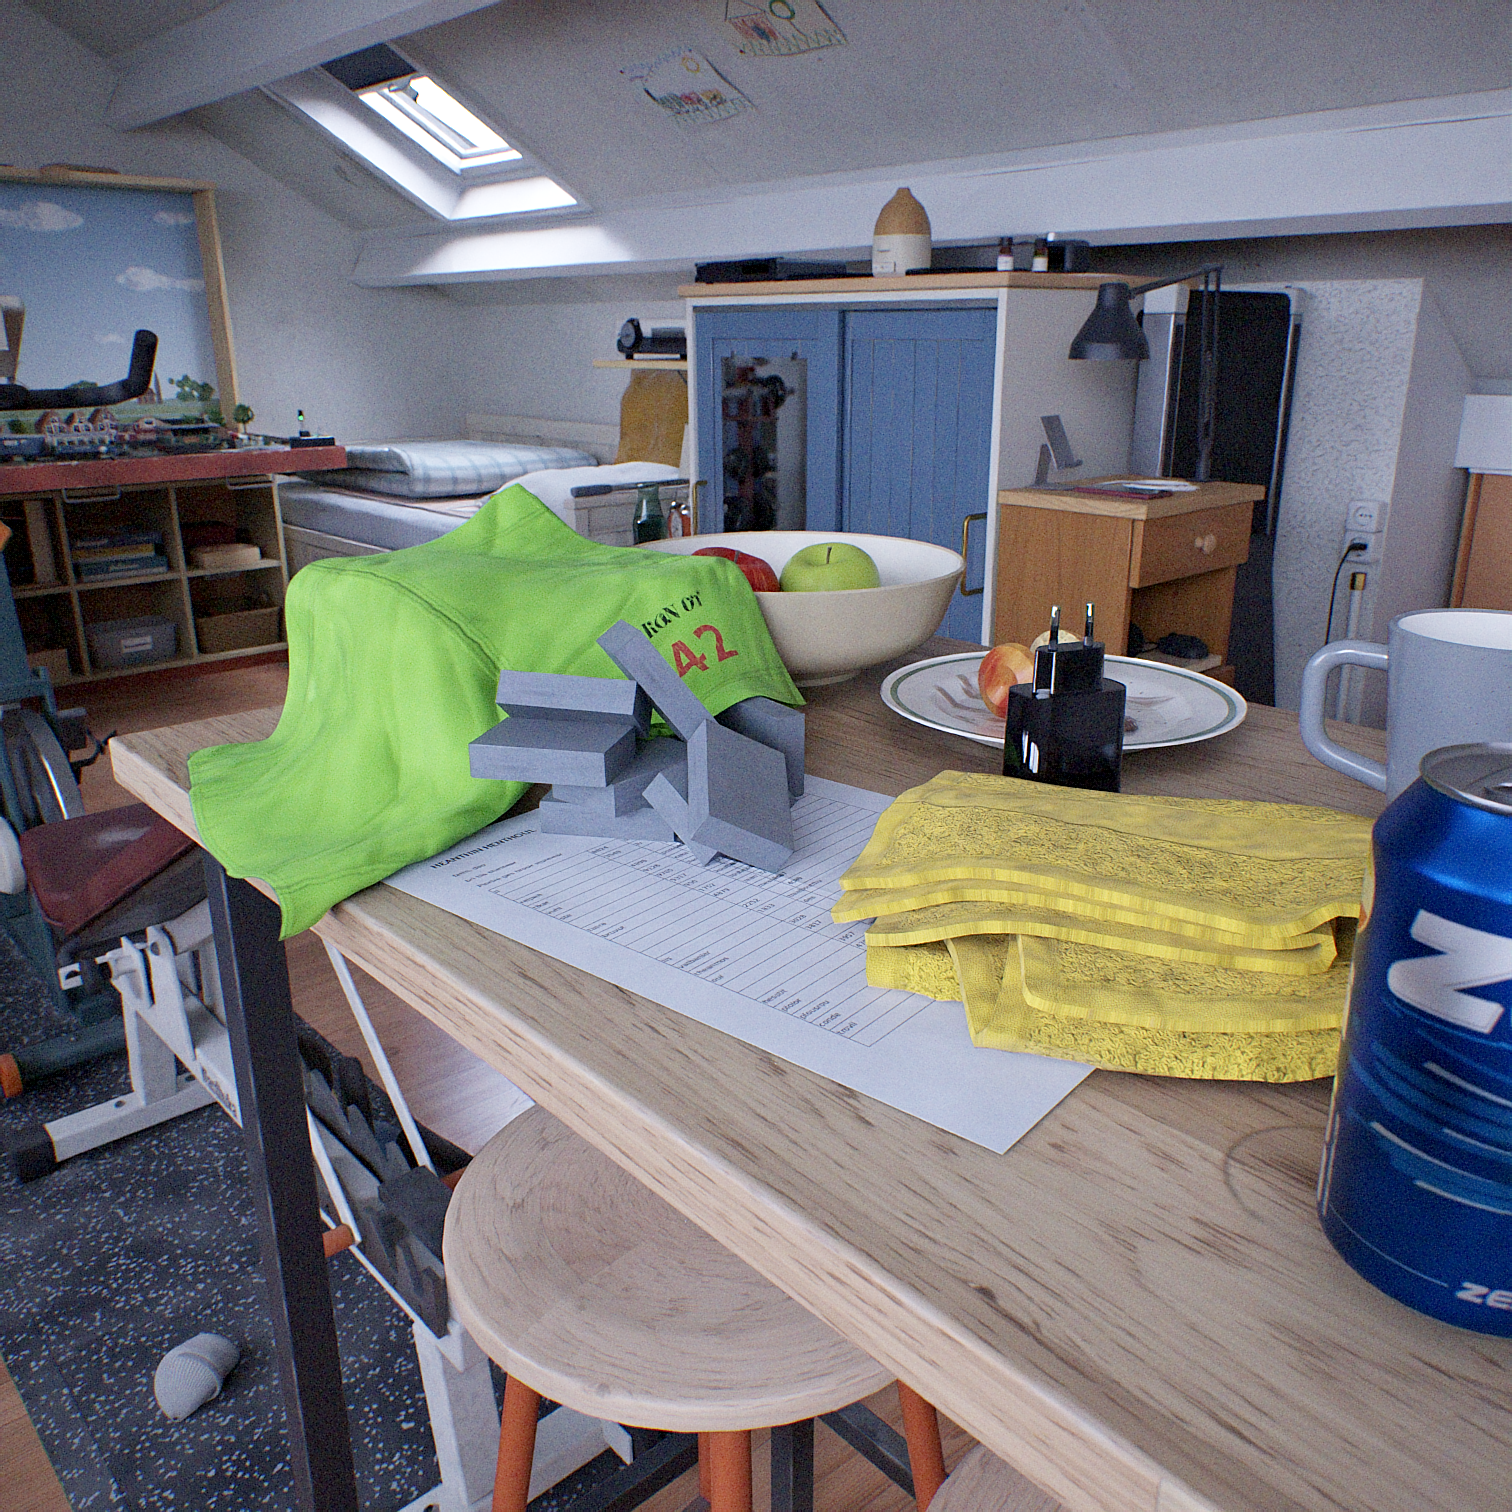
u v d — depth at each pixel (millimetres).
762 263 2645
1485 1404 265
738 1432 669
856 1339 312
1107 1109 365
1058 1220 320
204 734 708
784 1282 330
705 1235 722
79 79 4115
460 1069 2075
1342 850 440
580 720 566
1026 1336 283
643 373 4248
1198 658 2362
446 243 4396
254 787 613
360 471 4373
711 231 3389
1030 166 2701
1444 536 2908
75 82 4109
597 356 4569
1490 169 2039
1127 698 747
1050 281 2271
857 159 2936
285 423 4794
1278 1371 273
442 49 3204
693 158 3233
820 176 3087
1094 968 398
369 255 4787
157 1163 1829
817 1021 410
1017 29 2309
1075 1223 319
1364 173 2183
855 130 2825
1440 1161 267
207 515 4658
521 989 433
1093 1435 260
